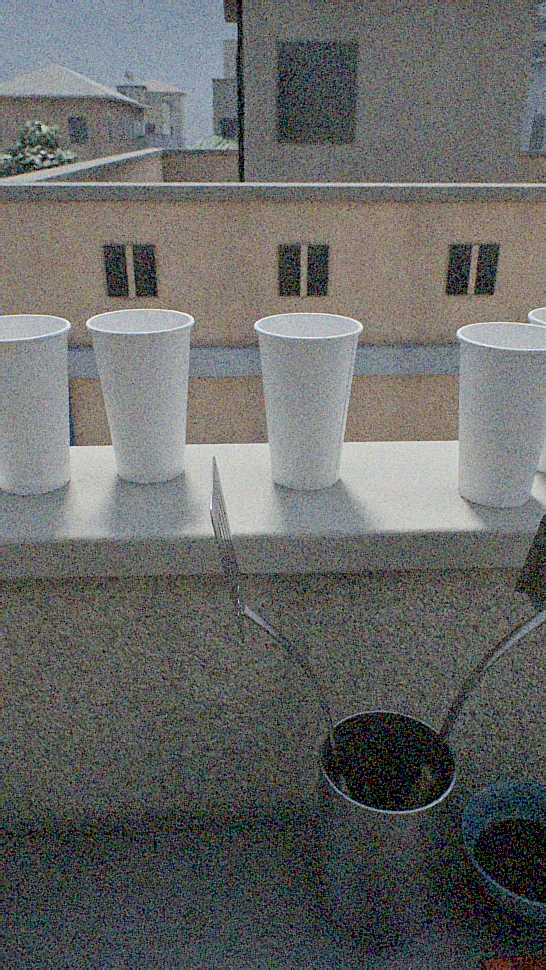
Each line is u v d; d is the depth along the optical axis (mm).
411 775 635
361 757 637
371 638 656
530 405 580
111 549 583
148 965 579
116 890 637
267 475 682
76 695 665
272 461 662
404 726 620
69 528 589
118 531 585
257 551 590
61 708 670
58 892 635
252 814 737
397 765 639
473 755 720
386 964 581
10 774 699
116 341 602
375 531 591
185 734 690
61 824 729
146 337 600
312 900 629
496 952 590
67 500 634
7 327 649
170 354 617
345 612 643
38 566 586
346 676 672
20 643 639
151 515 610
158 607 631
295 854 669
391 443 754
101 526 593
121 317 668
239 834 688
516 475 611
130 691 666
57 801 717
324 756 596
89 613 630
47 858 664
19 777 701
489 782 736
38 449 625
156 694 669
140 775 708
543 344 623
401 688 681
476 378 586
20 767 696
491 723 704
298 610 640
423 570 608
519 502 627
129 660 652
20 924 609
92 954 587
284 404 619
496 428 593
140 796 719
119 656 650
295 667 665
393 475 684
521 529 596
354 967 579
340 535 589
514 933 604
